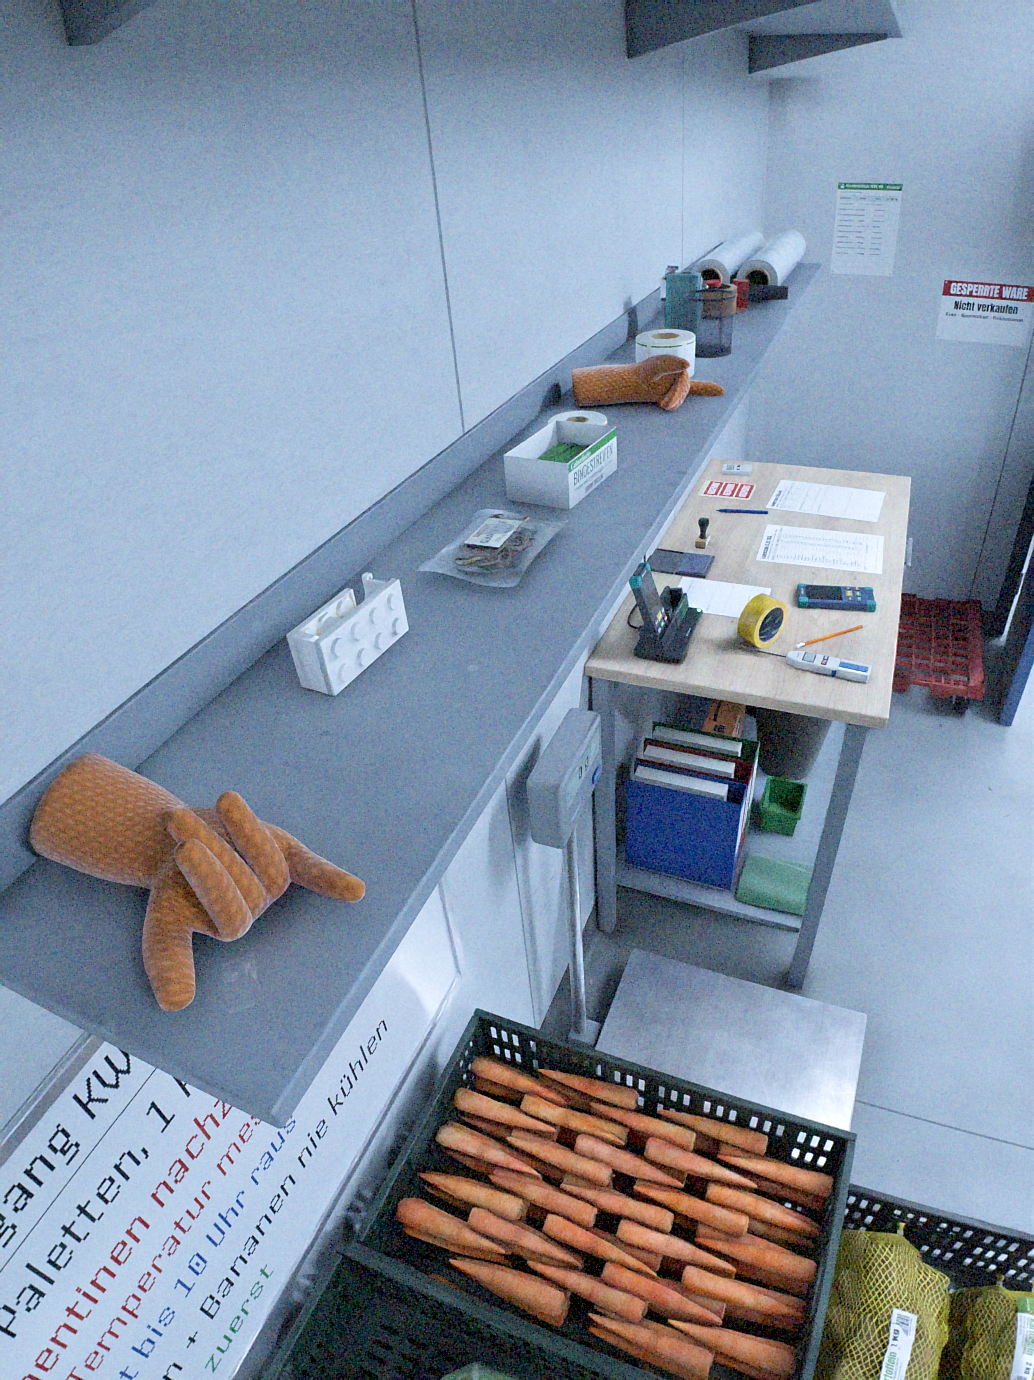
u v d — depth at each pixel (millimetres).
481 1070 1276
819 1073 1798
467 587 807
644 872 2172
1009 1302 1037
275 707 671
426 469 943
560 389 1272
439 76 816
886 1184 1656
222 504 669
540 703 649
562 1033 2025
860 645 1667
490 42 892
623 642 1749
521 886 1595
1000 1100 1767
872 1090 1828
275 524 735
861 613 1763
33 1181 592
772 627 1700
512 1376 949
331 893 475
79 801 504
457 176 893
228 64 564
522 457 973
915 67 2238
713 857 2045
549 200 1125
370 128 735
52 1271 619
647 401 1219
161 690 633
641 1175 1130
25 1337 595
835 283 2727
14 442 487
